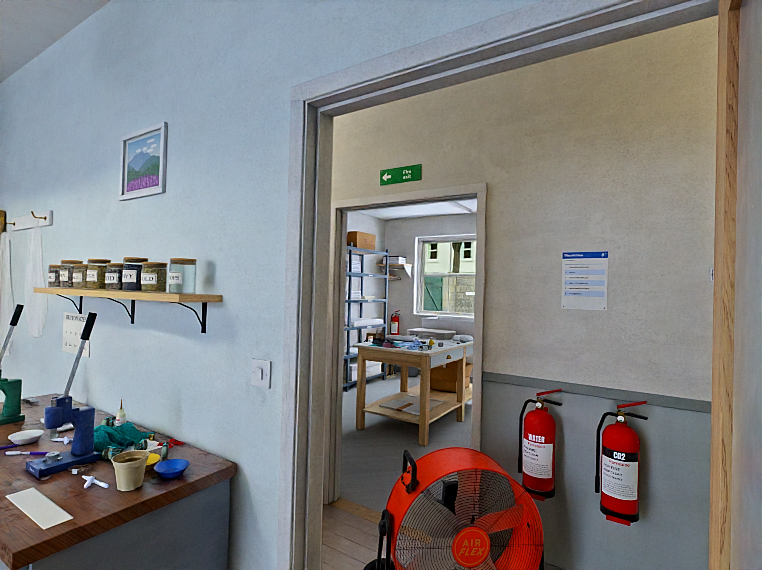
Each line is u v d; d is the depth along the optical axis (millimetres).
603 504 1812
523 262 2163
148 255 1702
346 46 1157
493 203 2259
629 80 1921
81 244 2047
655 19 805
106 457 1348
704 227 1757
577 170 2033
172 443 1499
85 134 2053
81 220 2054
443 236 7222
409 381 6760
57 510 1038
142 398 1700
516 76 2207
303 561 1254
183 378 1545
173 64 1635
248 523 1330
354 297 6288
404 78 1078
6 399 1685
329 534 2486
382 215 7297
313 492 1269
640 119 1894
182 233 1572
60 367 2147
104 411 1875
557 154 2085
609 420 1932
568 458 2023
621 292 1918
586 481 1978
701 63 1776
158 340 1645
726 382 609
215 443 1432
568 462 2023
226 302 1418
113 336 1846
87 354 1972
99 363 1913
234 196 1409
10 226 2610
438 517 1801
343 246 2905
